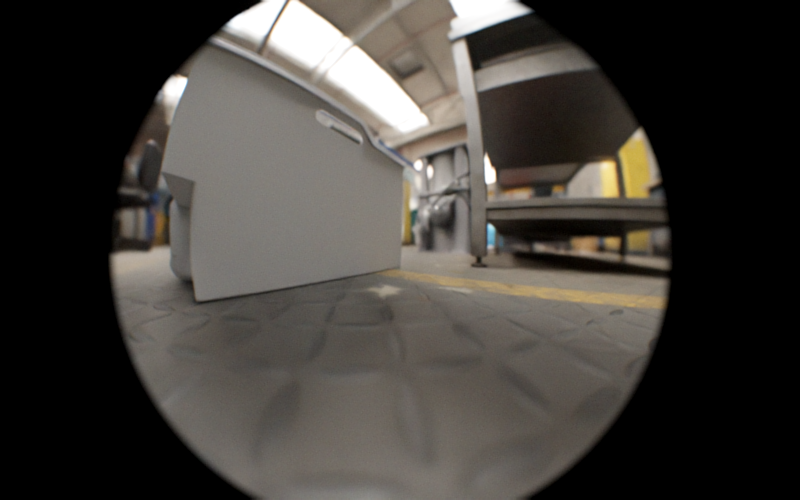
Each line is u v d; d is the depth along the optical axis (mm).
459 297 184
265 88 145
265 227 175
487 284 243
